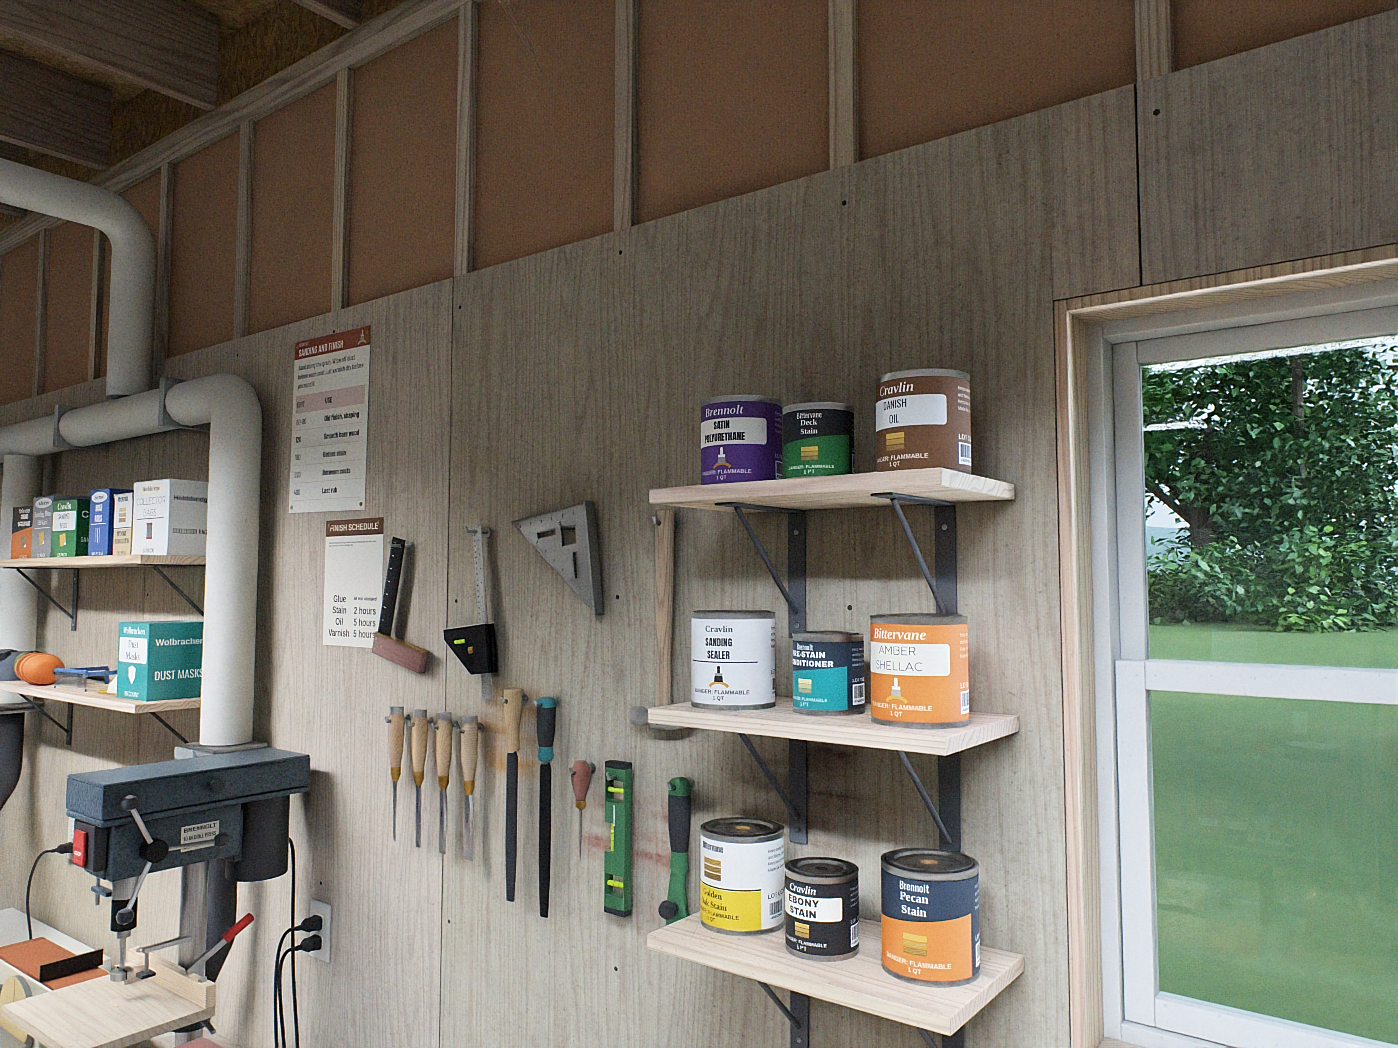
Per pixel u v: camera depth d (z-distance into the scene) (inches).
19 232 128.98
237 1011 87.48
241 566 85.05
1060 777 46.12
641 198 64.80
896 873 43.99
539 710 64.70
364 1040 76.41
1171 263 44.43
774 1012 54.66
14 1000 77.64
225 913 83.59
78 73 110.46
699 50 62.52
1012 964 45.47
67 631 113.33
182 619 97.28
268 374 90.11
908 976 43.27
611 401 64.47
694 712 48.39
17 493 114.11
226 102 97.61
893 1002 41.33
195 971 73.58
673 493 49.85
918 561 47.56
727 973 56.66
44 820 114.33
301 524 85.53
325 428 84.00
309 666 83.64
